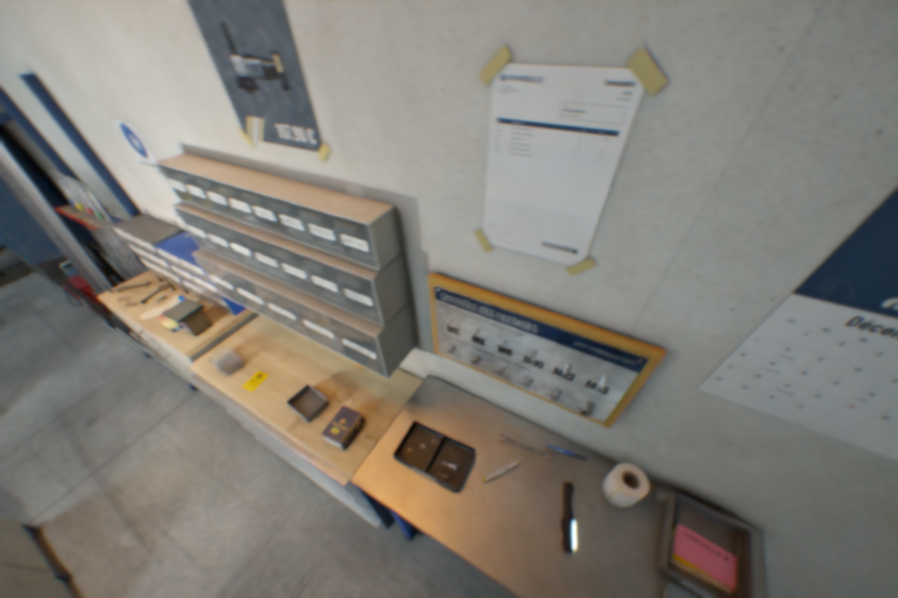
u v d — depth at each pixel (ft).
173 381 7.524
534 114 1.570
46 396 7.330
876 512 2.030
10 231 7.037
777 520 2.515
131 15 2.548
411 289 2.996
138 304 5.065
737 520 2.720
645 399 2.403
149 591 4.809
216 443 6.418
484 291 2.458
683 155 1.391
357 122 2.122
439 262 2.577
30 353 8.281
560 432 3.272
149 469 6.092
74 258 7.413
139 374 7.698
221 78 2.483
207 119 2.909
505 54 1.469
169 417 6.860
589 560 2.557
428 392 3.697
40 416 6.968
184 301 4.456
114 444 6.466
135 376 7.659
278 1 1.858
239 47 2.210
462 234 2.278
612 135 1.466
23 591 4.107
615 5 1.212
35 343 8.529
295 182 2.780
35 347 8.426
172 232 4.865
